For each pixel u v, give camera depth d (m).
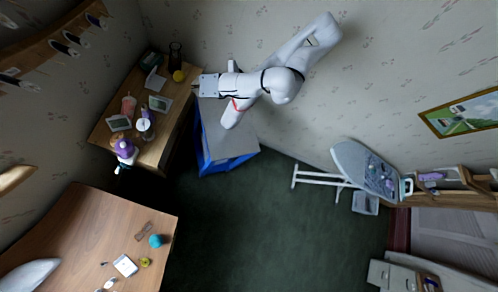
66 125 0.586
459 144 1.041
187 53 0.967
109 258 0.684
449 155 1.181
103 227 0.701
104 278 0.662
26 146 0.510
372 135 1.298
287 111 1.342
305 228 2.033
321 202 2.207
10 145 0.485
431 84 0.711
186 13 0.700
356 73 0.820
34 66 0.441
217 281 1.516
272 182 1.973
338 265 2.144
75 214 0.664
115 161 1.112
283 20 0.661
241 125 1.022
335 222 2.248
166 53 0.983
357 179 1.270
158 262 0.777
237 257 1.649
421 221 3.082
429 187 1.645
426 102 0.809
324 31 0.463
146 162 0.806
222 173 1.764
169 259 1.392
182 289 1.369
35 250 0.609
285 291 1.766
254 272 1.681
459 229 2.596
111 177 1.115
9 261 0.592
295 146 1.891
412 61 0.643
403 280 1.896
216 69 1.072
